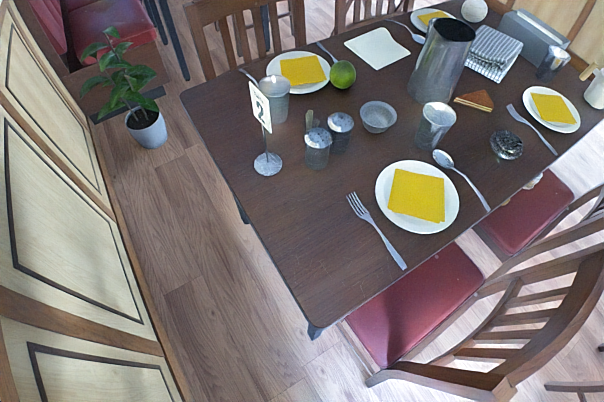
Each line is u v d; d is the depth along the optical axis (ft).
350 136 2.499
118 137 5.625
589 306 1.428
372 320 2.688
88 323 2.279
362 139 2.486
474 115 2.662
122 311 3.075
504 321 2.048
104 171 4.958
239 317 4.096
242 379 3.717
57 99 4.168
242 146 2.423
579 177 5.408
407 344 2.603
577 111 2.767
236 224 4.783
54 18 4.478
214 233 4.699
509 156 2.392
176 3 8.104
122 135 5.650
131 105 5.940
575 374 3.700
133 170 5.253
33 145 2.775
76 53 4.685
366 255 1.993
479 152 2.450
